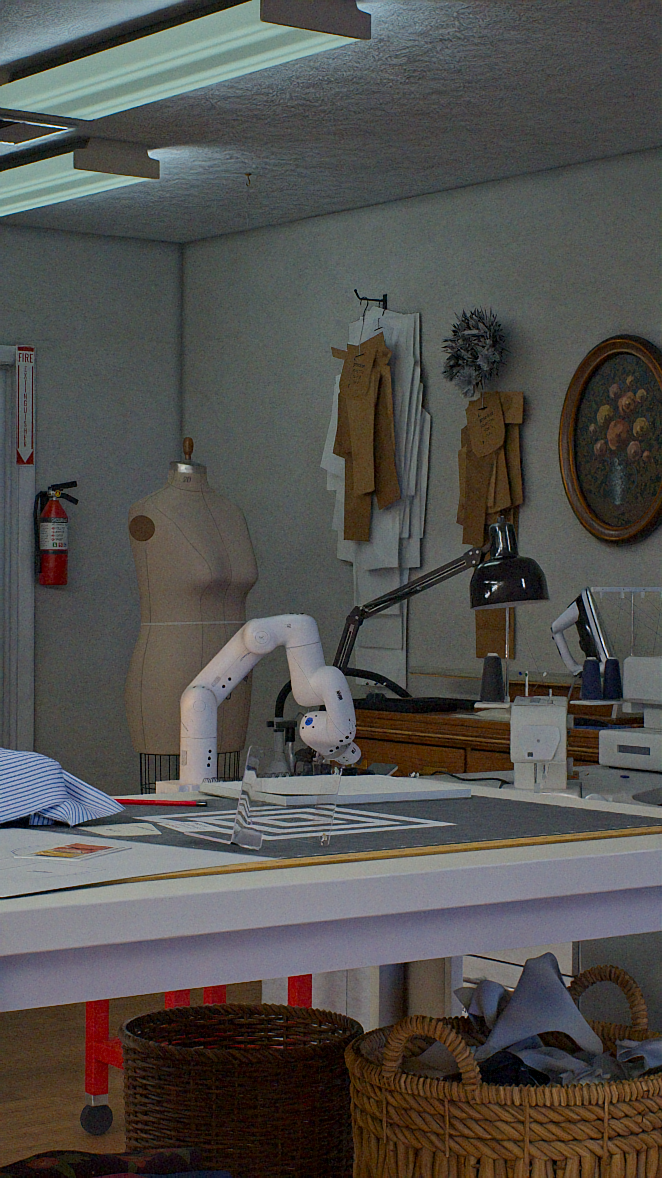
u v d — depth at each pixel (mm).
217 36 5226
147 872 2468
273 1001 5315
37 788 2903
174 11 5398
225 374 8980
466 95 6324
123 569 9077
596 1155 2865
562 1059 3006
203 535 7300
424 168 7471
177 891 2360
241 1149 3456
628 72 6022
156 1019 3392
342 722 4969
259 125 6769
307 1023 3427
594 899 2780
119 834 2832
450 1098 2864
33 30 5599
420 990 3561
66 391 8915
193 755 4977
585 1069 2948
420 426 7977
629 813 3156
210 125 6774
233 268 8937
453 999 3505
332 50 5789
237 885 2407
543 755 5124
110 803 2958
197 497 7396
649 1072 3032
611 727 6678
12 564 8818
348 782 3401
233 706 7389
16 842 2745
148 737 7295
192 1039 3436
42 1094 5475
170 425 9202
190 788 4936
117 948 2377
